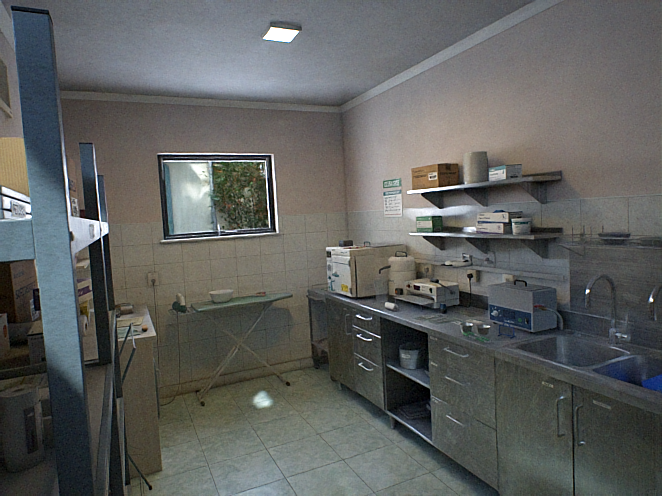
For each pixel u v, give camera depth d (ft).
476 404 7.855
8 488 1.964
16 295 4.724
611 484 5.710
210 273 14.071
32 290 5.345
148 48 9.510
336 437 10.626
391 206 13.373
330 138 15.671
